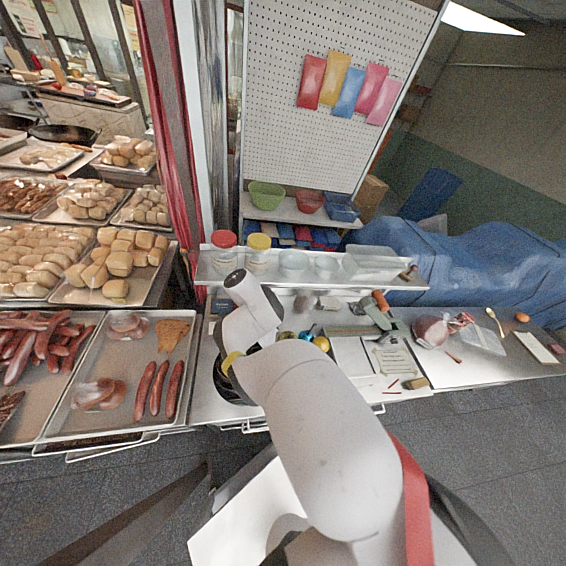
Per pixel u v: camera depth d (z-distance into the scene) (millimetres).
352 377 739
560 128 2541
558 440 1636
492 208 3201
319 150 1504
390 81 1196
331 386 185
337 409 164
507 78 3060
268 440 1287
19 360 732
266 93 1197
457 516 147
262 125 1316
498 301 1660
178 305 1597
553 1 2223
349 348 828
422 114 4480
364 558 131
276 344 270
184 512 1028
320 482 135
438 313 1317
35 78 2942
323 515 131
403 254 1288
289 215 1545
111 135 3253
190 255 1220
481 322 1336
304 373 201
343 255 856
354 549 132
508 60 3053
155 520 378
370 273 838
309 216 1594
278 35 1030
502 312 1451
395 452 152
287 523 541
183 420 772
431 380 983
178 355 924
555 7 2318
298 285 724
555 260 1476
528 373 1123
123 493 1032
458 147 3725
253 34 1018
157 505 387
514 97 2976
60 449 844
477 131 3432
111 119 3103
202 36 550
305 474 143
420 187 3585
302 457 149
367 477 131
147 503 386
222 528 541
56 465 1053
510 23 3040
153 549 937
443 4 1017
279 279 715
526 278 1511
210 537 527
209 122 705
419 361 1045
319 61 1096
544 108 2679
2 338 714
